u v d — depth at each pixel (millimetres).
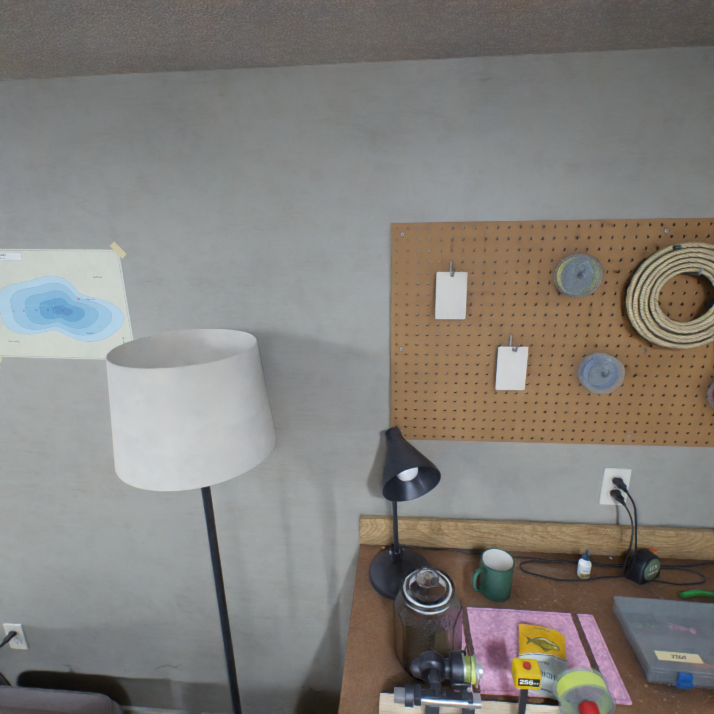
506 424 1169
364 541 1306
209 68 987
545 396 1136
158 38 817
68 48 857
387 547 1296
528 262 1040
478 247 1040
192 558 1429
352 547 1362
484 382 1139
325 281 1120
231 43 847
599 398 1126
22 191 1116
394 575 1163
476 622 1049
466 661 782
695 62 916
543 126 975
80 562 1474
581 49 913
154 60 931
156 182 1081
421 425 1190
